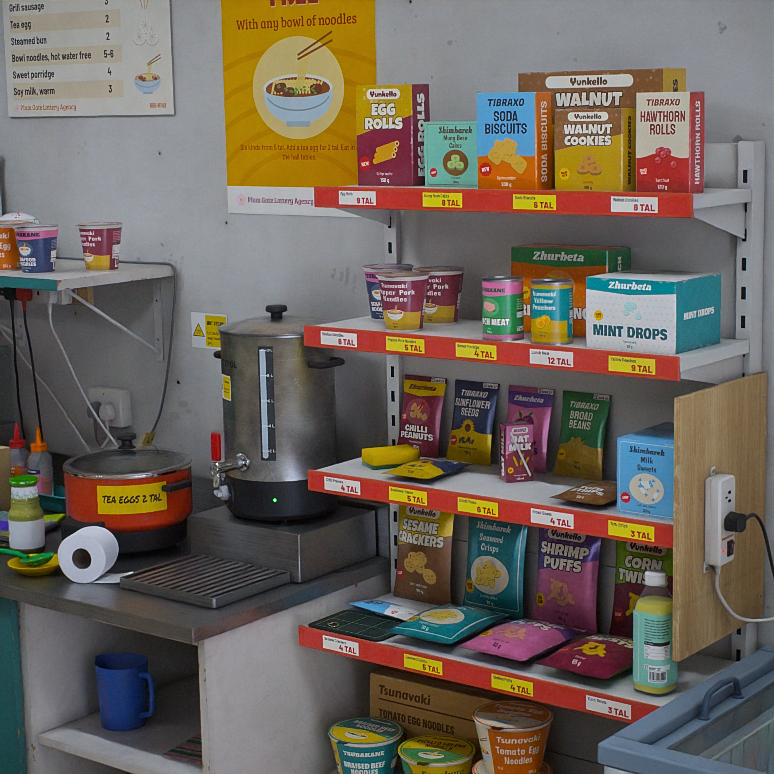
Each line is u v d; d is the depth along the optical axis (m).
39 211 4.124
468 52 3.297
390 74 3.420
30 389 4.237
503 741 3.062
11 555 3.646
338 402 3.625
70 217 4.060
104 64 3.907
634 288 2.833
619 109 2.840
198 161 3.777
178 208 3.836
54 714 3.547
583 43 3.139
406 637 3.229
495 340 3.001
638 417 3.130
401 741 3.403
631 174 2.880
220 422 3.848
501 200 2.971
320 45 3.517
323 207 3.222
